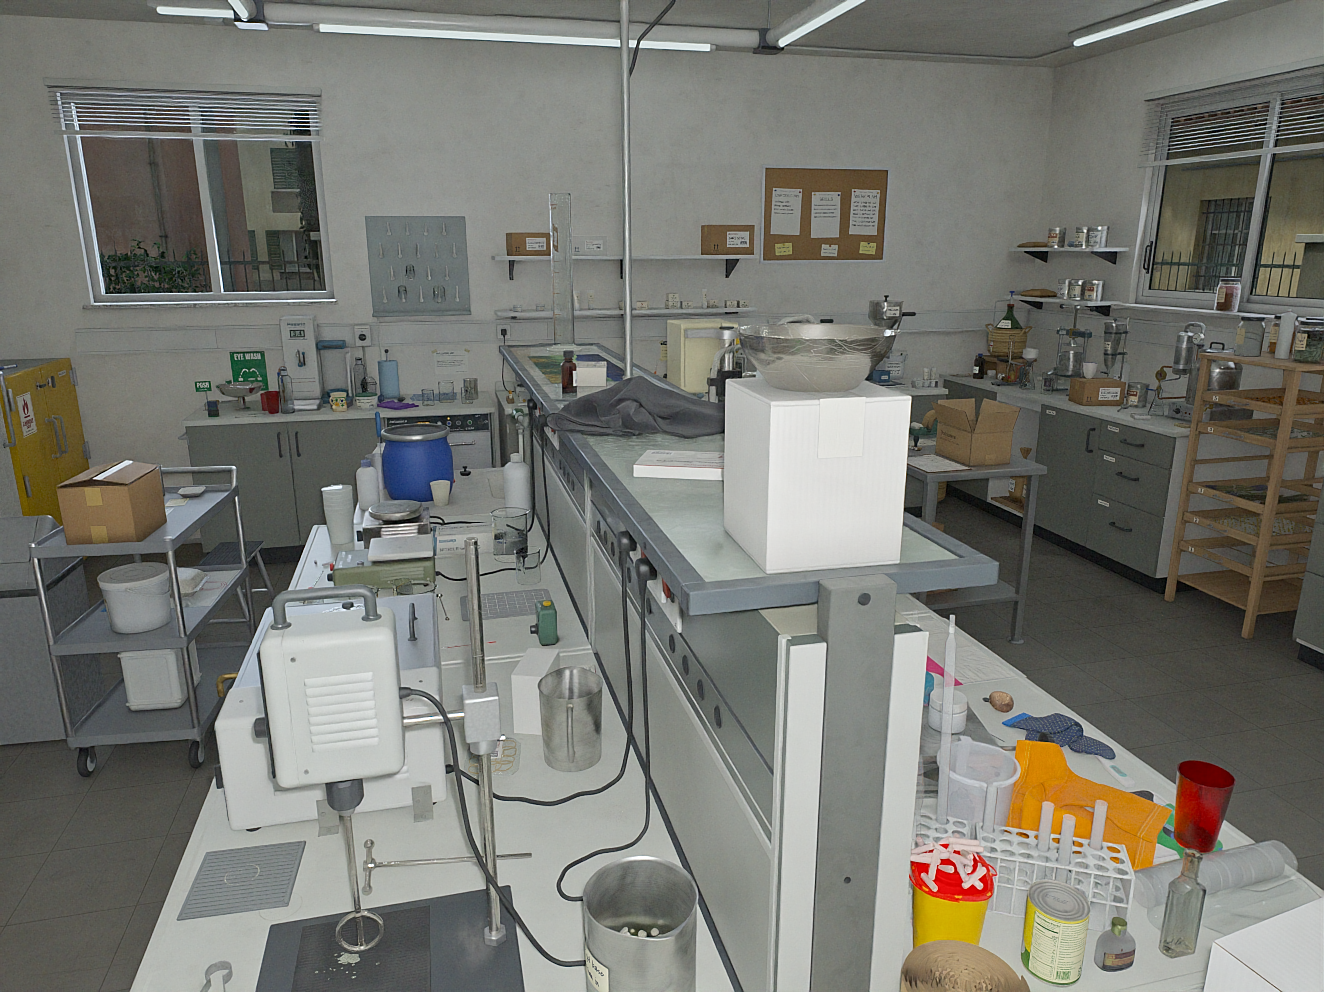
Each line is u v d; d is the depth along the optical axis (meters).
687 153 5.913
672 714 1.413
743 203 6.087
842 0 2.953
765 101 5.951
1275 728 3.531
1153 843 1.432
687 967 1.047
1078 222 6.260
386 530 2.774
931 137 6.290
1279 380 4.855
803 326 1.039
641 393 1.695
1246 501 4.285
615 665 1.877
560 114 5.663
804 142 6.083
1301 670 4.011
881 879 0.988
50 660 3.366
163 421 5.556
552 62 5.575
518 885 1.351
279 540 5.284
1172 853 1.414
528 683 1.741
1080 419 5.300
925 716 1.664
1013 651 4.206
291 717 1.033
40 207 5.117
